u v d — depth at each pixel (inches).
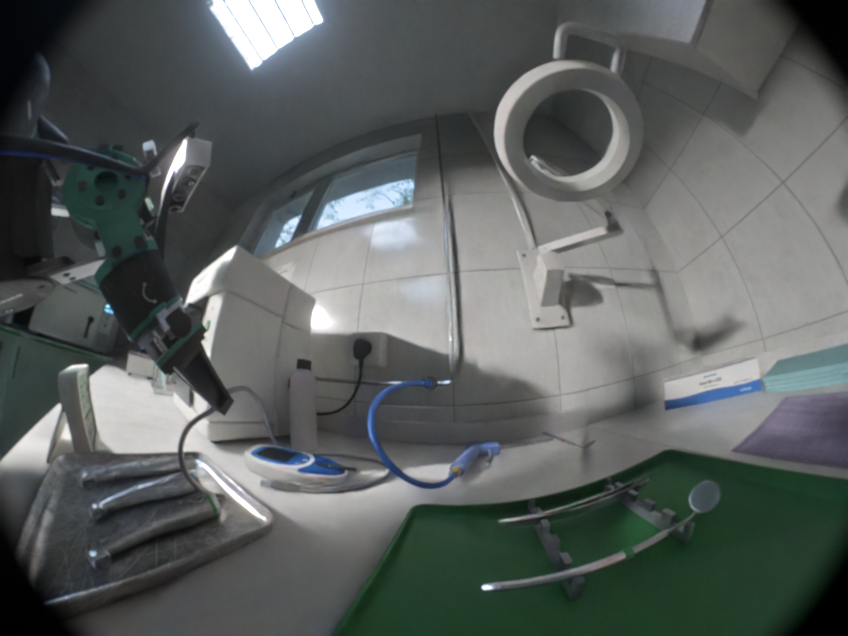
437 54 20.84
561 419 14.65
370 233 25.98
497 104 34.49
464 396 17.78
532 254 20.07
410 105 36.33
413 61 22.69
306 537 2.85
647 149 12.66
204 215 41.97
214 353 7.21
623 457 5.88
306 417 11.04
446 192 26.00
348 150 40.74
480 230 22.80
